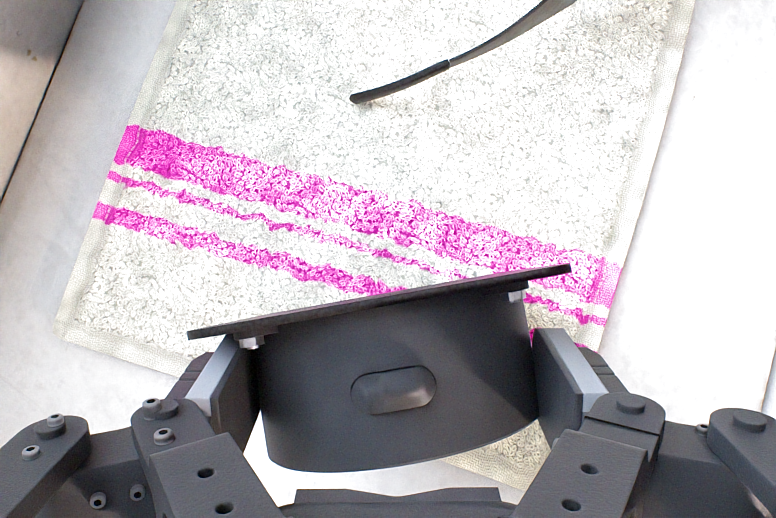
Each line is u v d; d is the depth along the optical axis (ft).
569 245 0.768
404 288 0.770
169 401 0.384
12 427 0.779
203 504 0.271
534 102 0.799
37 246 0.815
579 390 0.404
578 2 0.817
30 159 0.834
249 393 0.493
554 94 0.799
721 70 0.808
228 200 0.798
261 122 0.812
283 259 0.783
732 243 0.773
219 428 0.410
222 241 0.790
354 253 0.780
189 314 0.777
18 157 0.839
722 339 0.756
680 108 0.803
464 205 0.782
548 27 0.814
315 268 0.779
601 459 0.297
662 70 0.798
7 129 0.805
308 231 0.787
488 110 0.800
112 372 0.784
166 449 0.342
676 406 0.746
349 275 0.775
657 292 0.768
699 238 0.776
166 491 0.281
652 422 0.359
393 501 0.306
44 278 0.807
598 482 0.280
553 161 0.786
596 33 0.809
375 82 0.813
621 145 0.785
